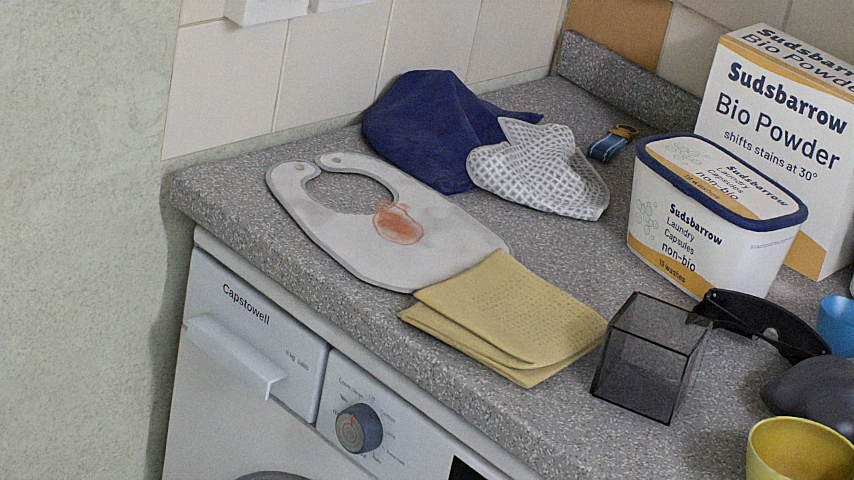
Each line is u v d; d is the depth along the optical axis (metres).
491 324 1.709
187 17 1.843
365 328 1.739
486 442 1.684
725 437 1.654
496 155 1.979
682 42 2.175
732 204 1.817
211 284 1.924
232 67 1.922
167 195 1.946
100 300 1.948
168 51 1.849
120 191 1.893
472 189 1.990
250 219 1.844
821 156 1.906
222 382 1.957
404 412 1.751
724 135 1.980
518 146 2.035
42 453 1.993
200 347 1.919
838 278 1.967
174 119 1.897
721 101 1.971
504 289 1.772
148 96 1.859
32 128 1.767
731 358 1.778
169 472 2.070
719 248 1.821
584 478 1.578
